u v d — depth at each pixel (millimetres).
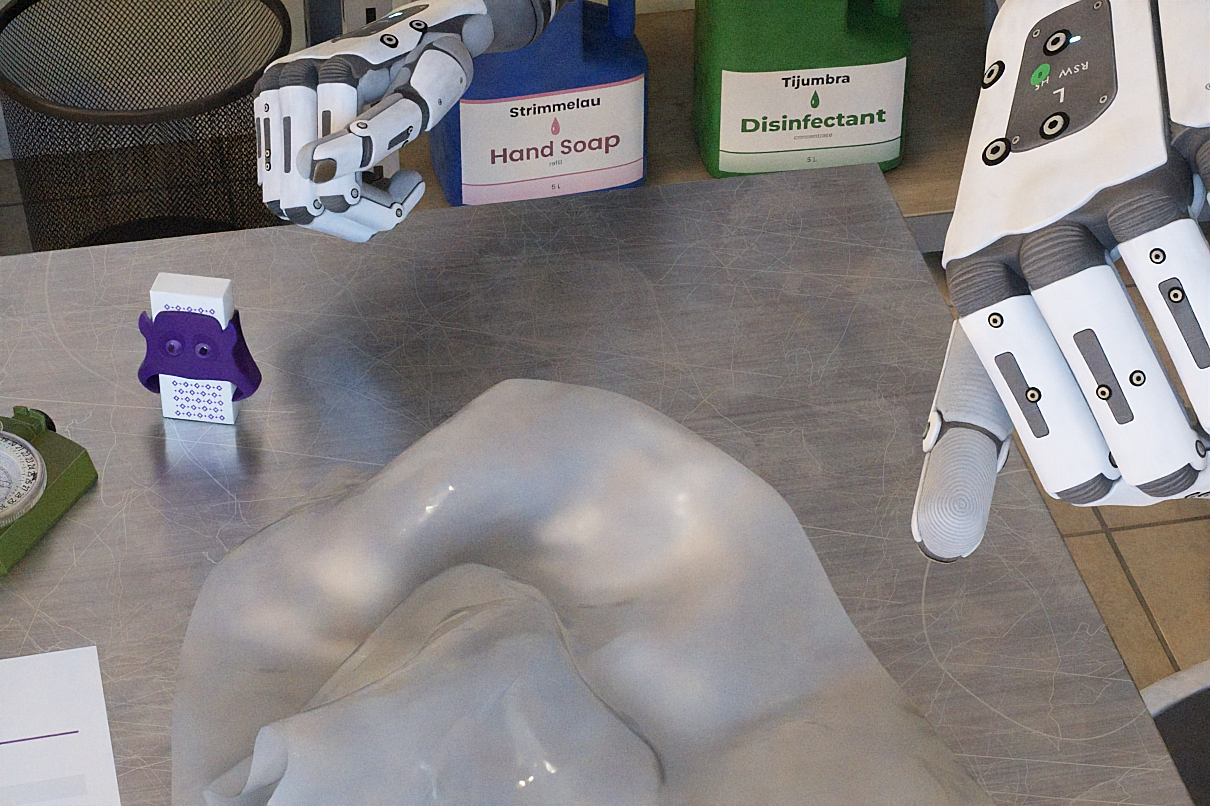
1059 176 643
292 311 1226
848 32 2633
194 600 1085
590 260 1255
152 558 1103
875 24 2665
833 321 1221
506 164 2640
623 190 1297
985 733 1031
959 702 1044
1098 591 2430
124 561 1102
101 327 1217
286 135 1178
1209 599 2422
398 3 2921
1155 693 1953
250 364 1157
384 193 1181
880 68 2657
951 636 1071
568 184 2670
